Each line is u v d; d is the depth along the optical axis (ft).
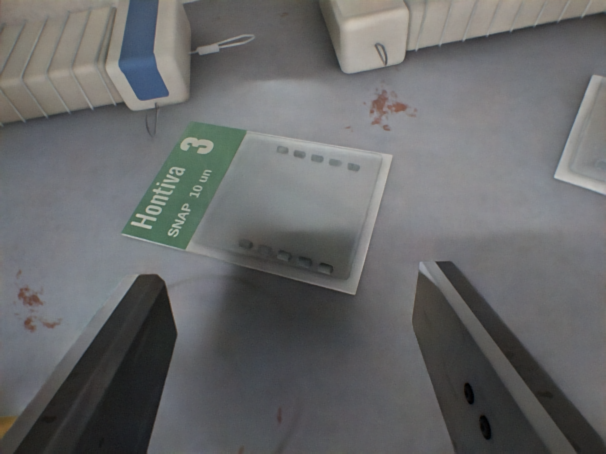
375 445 0.350
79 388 0.199
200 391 0.390
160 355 0.290
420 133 0.532
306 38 0.669
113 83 0.573
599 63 0.563
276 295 0.434
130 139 0.588
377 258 0.444
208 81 0.639
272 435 0.363
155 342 0.281
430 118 0.544
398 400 0.367
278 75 0.627
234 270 0.456
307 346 0.401
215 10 0.746
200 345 0.414
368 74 0.605
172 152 0.556
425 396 0.366
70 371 0.210
